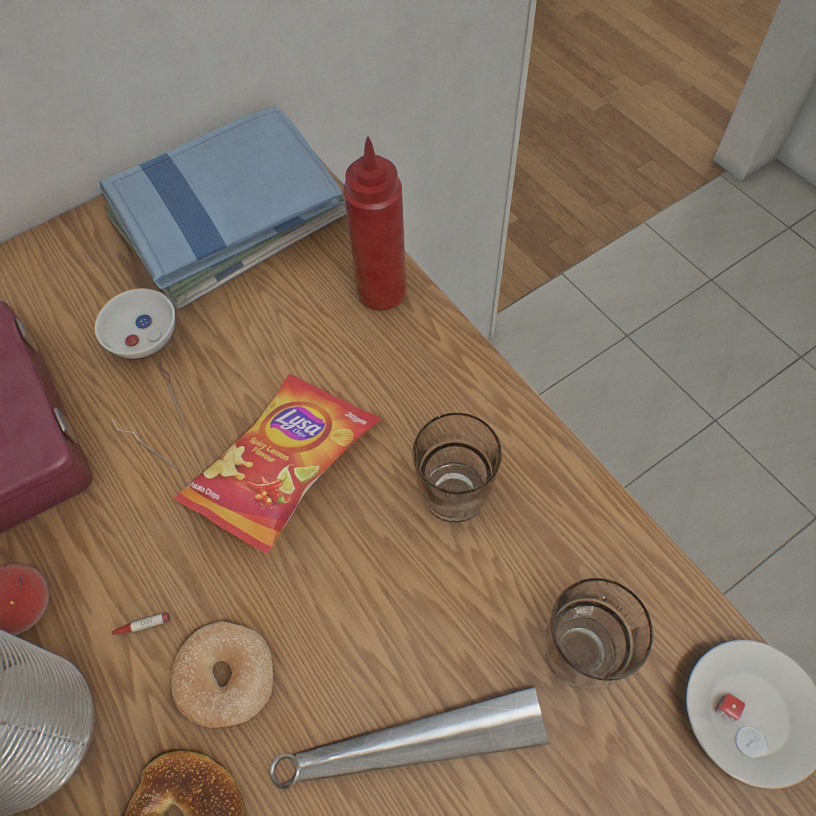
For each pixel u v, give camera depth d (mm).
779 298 1902
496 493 700
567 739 596
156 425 748
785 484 1656
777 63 1818
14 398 695
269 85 941
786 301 1897
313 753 590
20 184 839
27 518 695
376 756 589
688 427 1733
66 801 586
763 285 1924
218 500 661
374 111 1079
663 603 646
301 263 843
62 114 810
